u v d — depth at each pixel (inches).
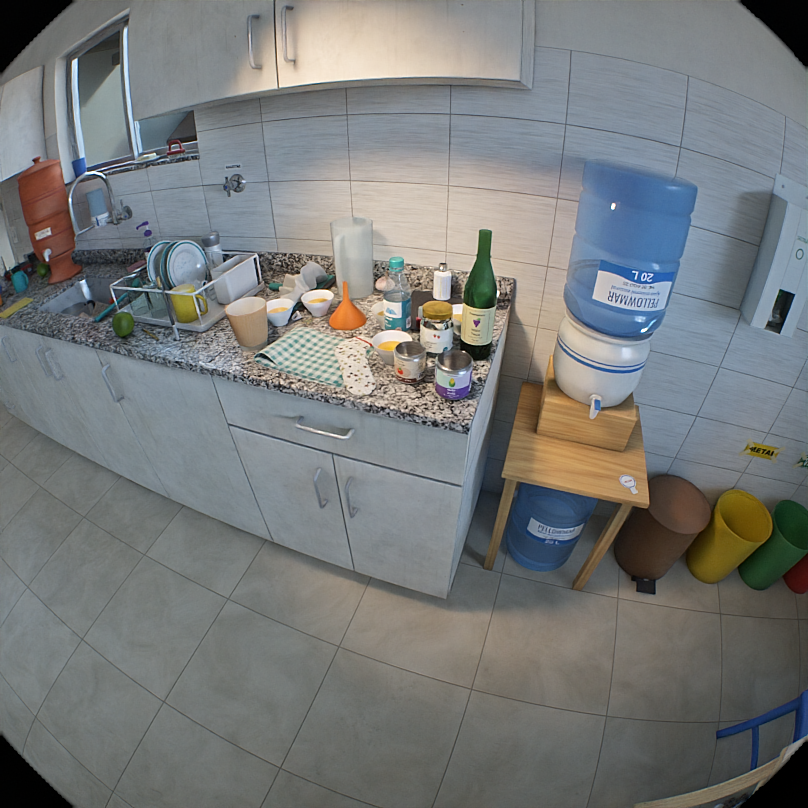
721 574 51.32
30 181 48.72
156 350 41.41
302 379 36.82
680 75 27.78
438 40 24.82
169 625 50.74
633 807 30.21
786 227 28.81
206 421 45.18
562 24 29.12
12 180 63.41
